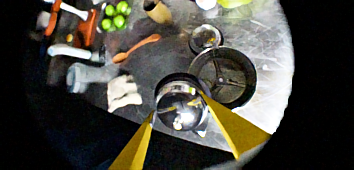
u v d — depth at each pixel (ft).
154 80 1.147
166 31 1.171
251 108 0.729
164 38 1.169
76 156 2.010
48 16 1.438
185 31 1.069
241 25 0.843
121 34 1.503
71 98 7.356
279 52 0.688
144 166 3.686
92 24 1.884
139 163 0.256
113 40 1.564
